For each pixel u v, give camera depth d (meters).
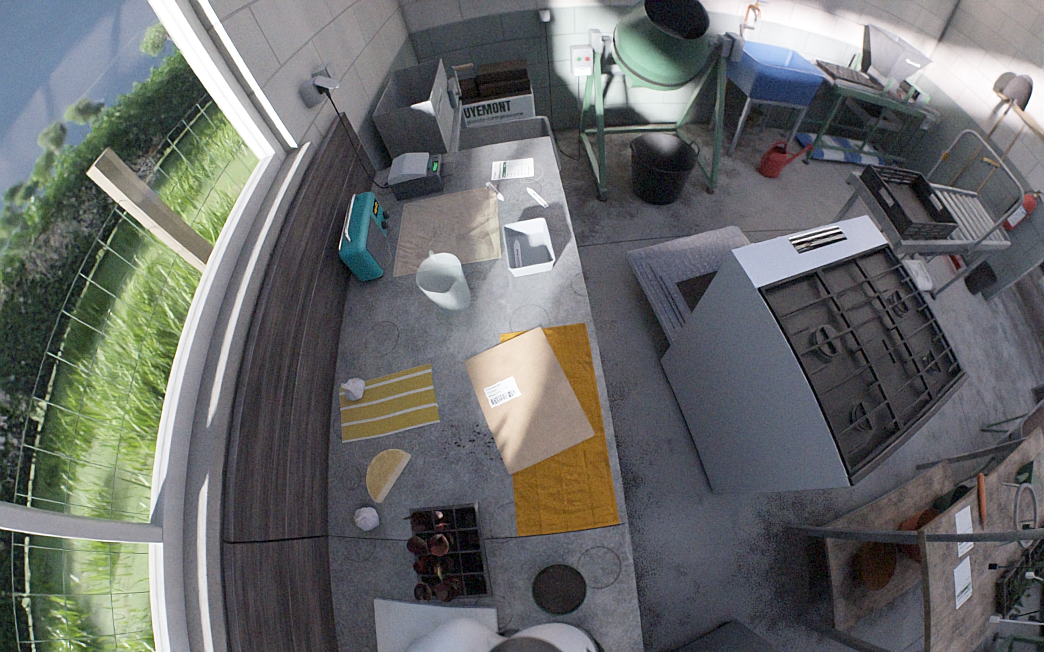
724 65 1.556
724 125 2.567
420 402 0.797
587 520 0.655
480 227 1.015
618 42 1.503
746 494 1.381
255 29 0.507
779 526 1.286
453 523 0.633
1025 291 1.490
